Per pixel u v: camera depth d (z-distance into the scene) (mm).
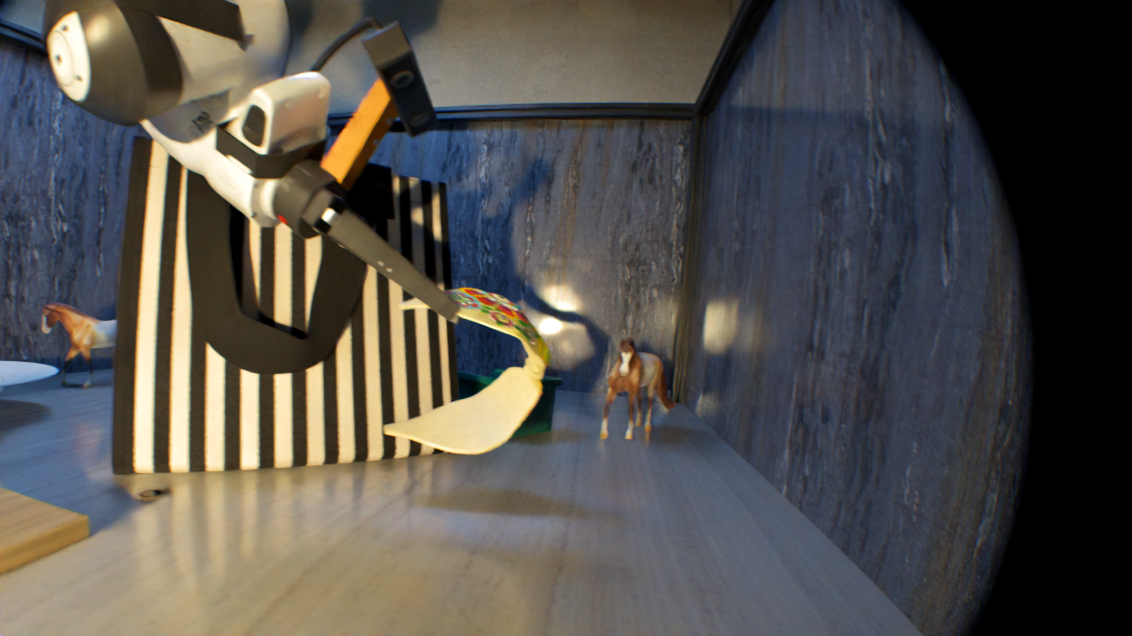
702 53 1207
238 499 432
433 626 274
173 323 477
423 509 438
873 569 331
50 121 895
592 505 472
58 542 309
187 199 479
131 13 265
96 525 354
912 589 280
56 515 326
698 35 1203
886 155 352
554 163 1177
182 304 481
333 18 1417
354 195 553
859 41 381
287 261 523
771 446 573
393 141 1273
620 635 272
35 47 806
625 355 687
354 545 364
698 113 1041
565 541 391
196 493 436
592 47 1267
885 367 348
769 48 637
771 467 565
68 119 933
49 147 904
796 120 545
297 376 520
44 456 490
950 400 268
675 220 1121
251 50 347
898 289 336
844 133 425
